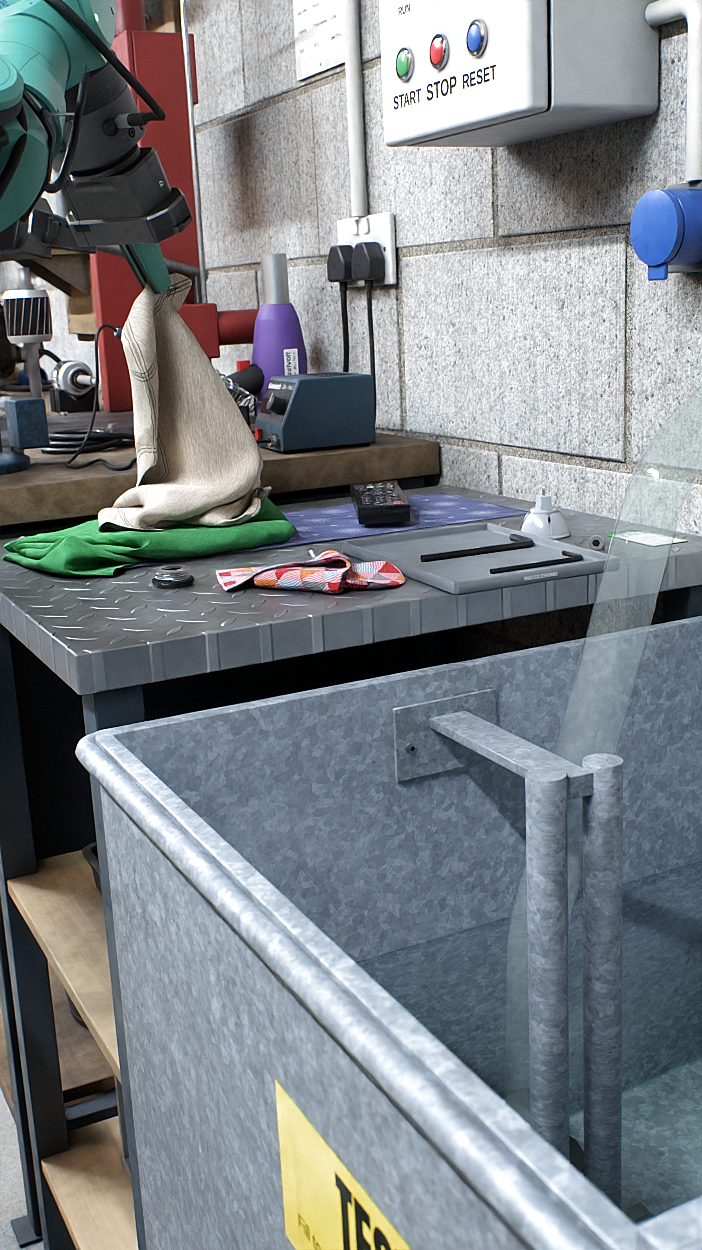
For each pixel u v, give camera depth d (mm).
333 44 1667
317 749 952
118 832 854
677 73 1132
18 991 1412
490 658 1011
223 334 1822
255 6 1869
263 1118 672
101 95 1065
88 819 1529
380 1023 519
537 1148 435
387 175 1608
